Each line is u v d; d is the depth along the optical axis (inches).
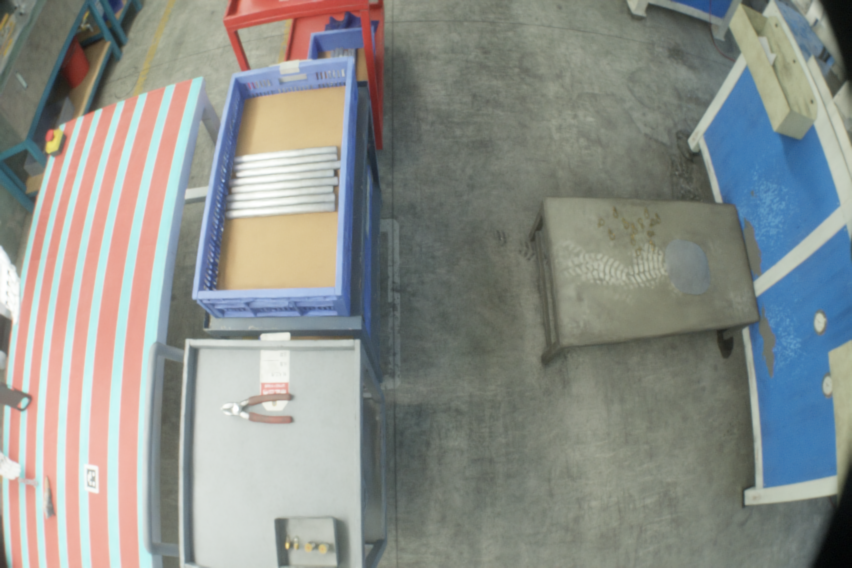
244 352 35.73
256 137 47.36
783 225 49.10
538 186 75.19
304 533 31.07
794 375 45.69
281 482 32.38
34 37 55.09
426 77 83.24
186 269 71.78
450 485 60.48
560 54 85.53
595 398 63.57
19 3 54.40
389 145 78.26
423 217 73.64
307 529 31.18
